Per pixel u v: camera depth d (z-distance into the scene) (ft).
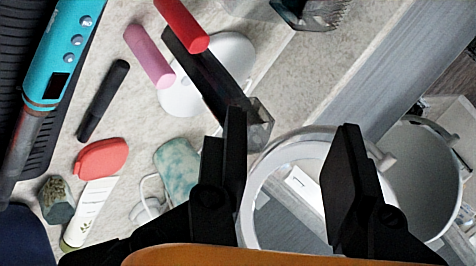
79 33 1.212
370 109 1.934
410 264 0.372
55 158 1.823
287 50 2.116
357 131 0.568
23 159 1.499
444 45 1.693
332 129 1.588
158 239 0.424
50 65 1.248
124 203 2.471
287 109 2.141
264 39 2.009
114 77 1.593
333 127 1.589
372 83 1.918
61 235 2.351
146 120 1.986
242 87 2.222
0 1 1.137
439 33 1.702
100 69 1.585
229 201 0.459
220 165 0.522
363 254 0.496
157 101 1.925
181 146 2.212
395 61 1.840
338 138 0.581
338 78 1.950
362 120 1.964
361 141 0.554
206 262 0.345
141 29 1.504
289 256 0.361
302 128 1.663
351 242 0.503
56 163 1.852
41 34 1.307
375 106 1.917
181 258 0.345
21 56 1.317
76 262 0.404
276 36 2.042
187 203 0.472
